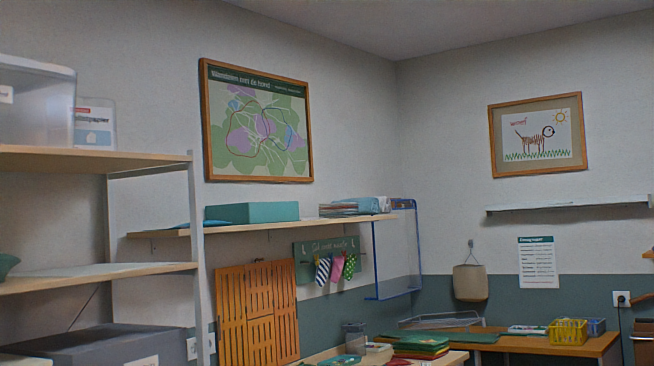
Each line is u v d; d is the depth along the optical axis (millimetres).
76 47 2169
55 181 2063
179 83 2548
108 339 1794
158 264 1860
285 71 3141
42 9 2075
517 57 3689
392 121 4035
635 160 3345
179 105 2539
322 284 3110
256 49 2968
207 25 2709
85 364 1634
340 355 3217
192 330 2499
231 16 2841
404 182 4077
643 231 3322
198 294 1937
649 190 3308
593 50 3464
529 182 3645
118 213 2256
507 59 3721
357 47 3725
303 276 3097
